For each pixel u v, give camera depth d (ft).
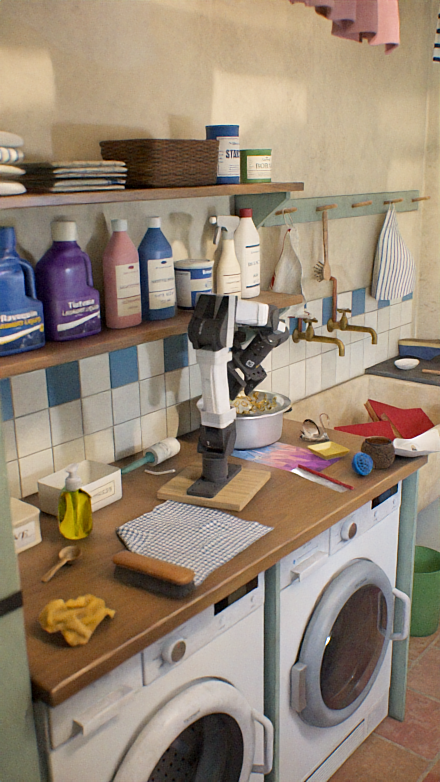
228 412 6.048
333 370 9.497
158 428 7.226
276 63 7.710
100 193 5.280
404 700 7.765
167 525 5.621
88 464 6.250
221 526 5.575
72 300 5.546
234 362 6.754
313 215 8.544
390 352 10.588
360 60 8.870
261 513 5.792
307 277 8.774
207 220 7.312
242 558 5.133
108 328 6.014
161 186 5.844
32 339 5.296
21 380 5.932
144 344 6.895
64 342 5.556
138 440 7.044
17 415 5.958
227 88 7.217
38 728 4.233
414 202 10.329
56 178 5.366
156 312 6.260
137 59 6.323
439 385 9.512
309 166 8.443
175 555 5.180
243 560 5.106
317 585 6.230
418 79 9.991
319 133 8.484
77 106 5.943
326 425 9.300
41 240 5.896
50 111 5.762
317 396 9.141
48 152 5.810
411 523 7.205
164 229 6.892
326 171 8.713
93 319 5.743
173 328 6.070
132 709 4.697
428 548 9.521
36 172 5.235
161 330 5.969
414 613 9.122
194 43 6.790
